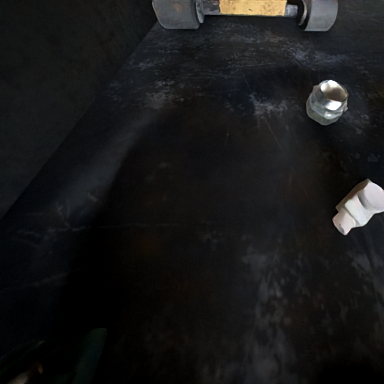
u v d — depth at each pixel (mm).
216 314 105
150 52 255
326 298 114
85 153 156
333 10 303
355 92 247
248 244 127
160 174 151
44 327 95
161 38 281
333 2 301
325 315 109
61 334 95
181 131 179
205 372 92
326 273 122
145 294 107
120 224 127
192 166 158
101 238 121
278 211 143
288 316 107
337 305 112
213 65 252
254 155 171
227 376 92
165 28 301
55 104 150
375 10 467
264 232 133
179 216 134
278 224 137
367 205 127
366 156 183
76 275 109
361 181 166
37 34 135
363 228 141
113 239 121
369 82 265
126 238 122
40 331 95
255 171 161
